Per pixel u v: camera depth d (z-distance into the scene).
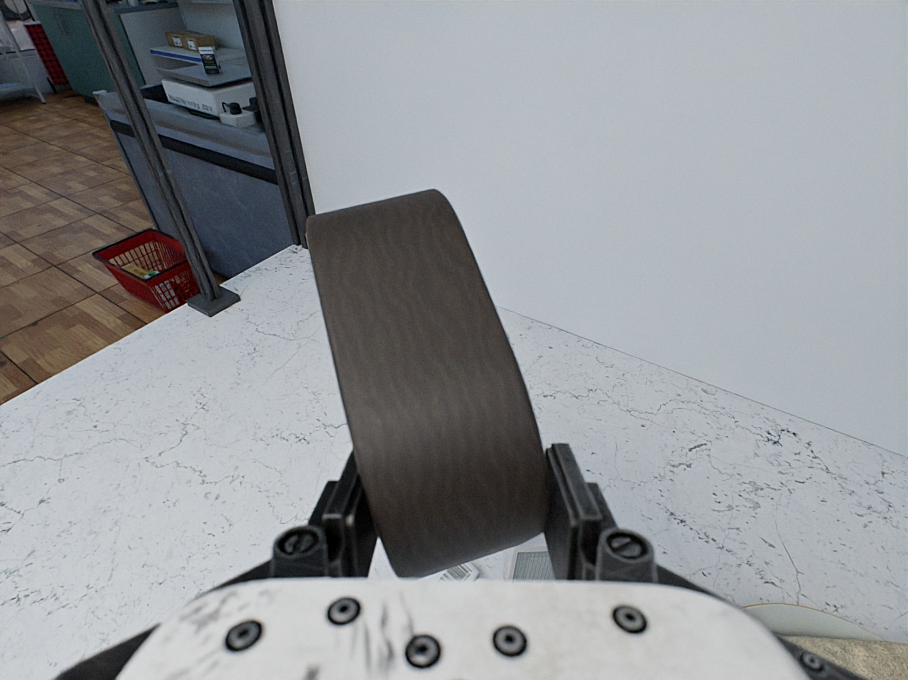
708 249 0.544
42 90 5.202
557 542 0.131
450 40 0.575
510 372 0.130
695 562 0.460
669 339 0.636
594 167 0.564
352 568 0.121
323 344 0.707
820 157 0.443
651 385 0.640
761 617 0.394
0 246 2.667
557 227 0.635
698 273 0.565
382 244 0.149
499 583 0.079
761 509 0.502
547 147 0.582
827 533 0.481
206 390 0.638
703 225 0.532
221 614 0.074
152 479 0.534
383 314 0.137
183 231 0.689
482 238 0.716
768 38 0.417
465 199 0.693
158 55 3.924
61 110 4.731
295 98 0.768
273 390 0.637
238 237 2.005
